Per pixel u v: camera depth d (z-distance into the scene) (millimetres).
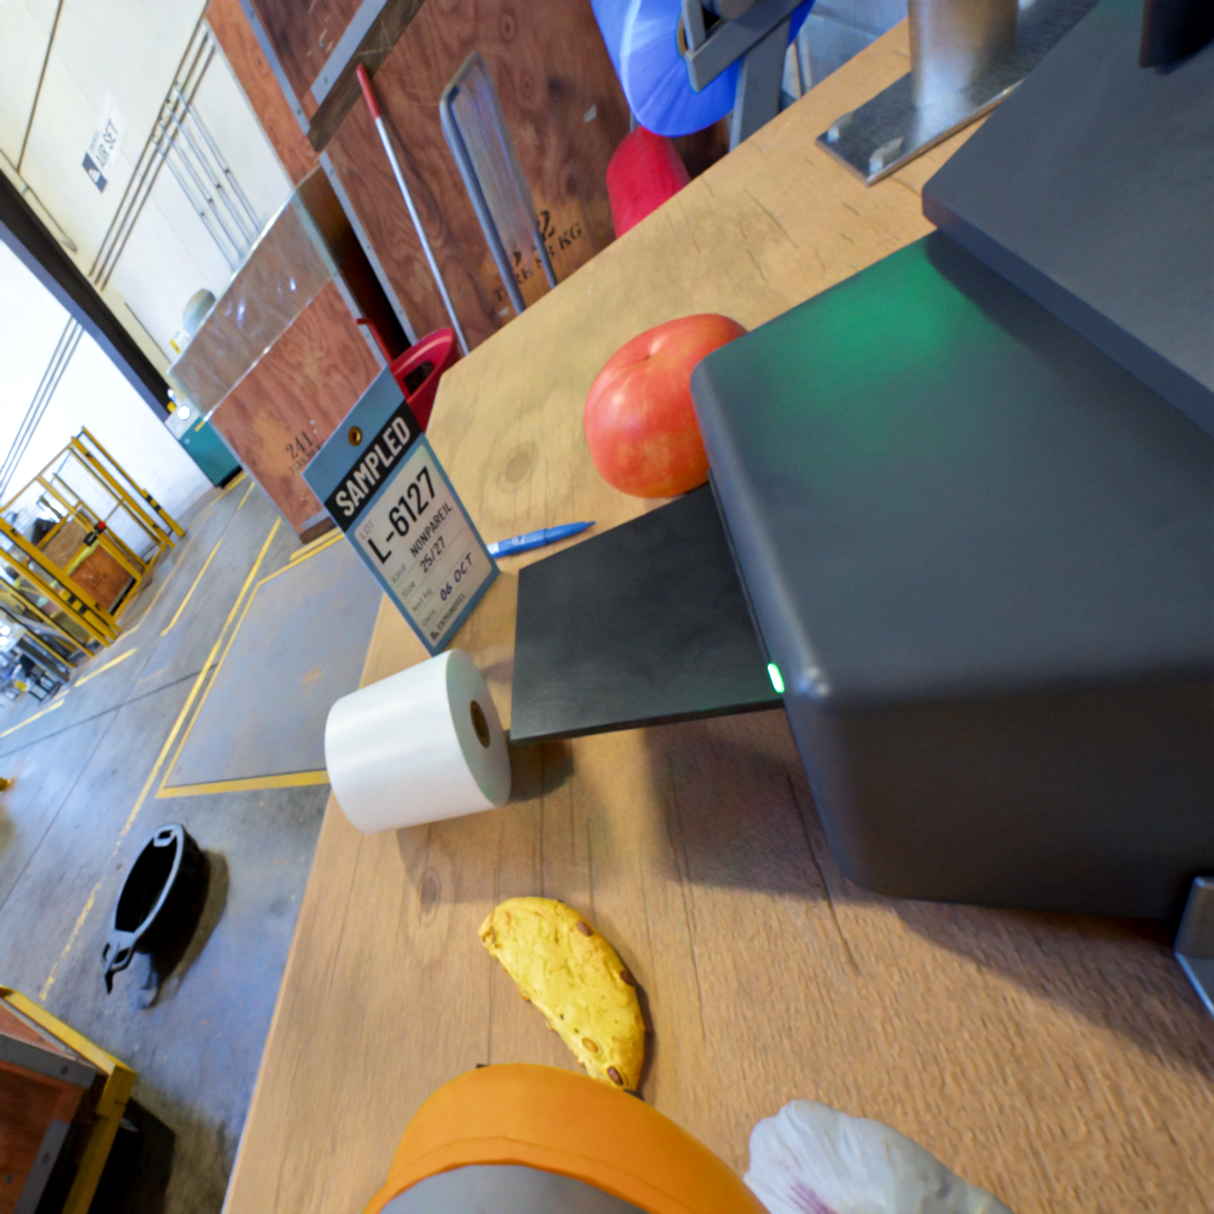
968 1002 132
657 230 493
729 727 201
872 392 137
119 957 1832
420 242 2074
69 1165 1612
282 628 2900
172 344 7348
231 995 1530
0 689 10992
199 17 4887
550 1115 86
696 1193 75
